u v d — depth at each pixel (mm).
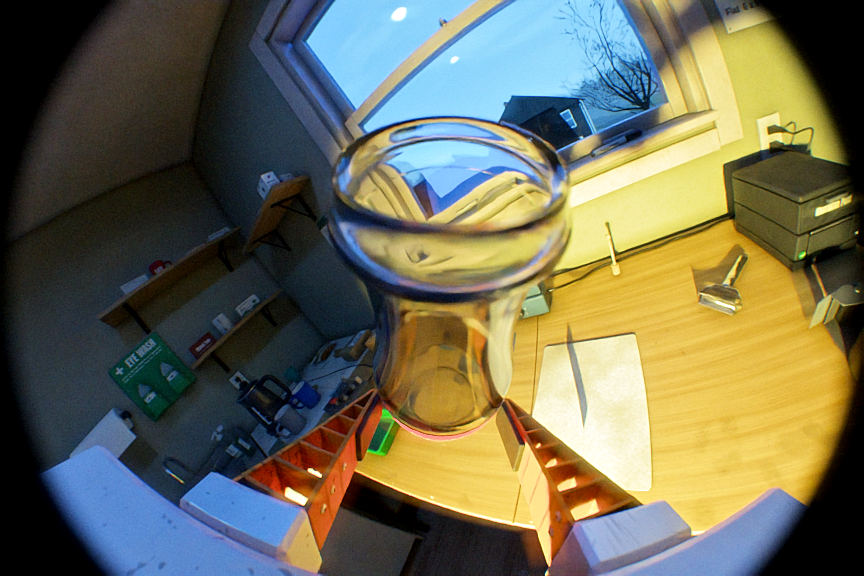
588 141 454
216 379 899
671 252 406
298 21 463
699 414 182
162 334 747
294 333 1323
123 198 653
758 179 193
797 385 98
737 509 82
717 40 166
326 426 68
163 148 733
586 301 485
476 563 661
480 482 302
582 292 516
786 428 87
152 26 257
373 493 1014
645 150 380
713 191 342
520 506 240
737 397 156
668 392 233
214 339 868
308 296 1248
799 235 136
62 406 293
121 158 544
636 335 338
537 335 504
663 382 248
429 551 790
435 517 945
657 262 418
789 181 139
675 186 387
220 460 752
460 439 394
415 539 873
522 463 65
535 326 529
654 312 342
